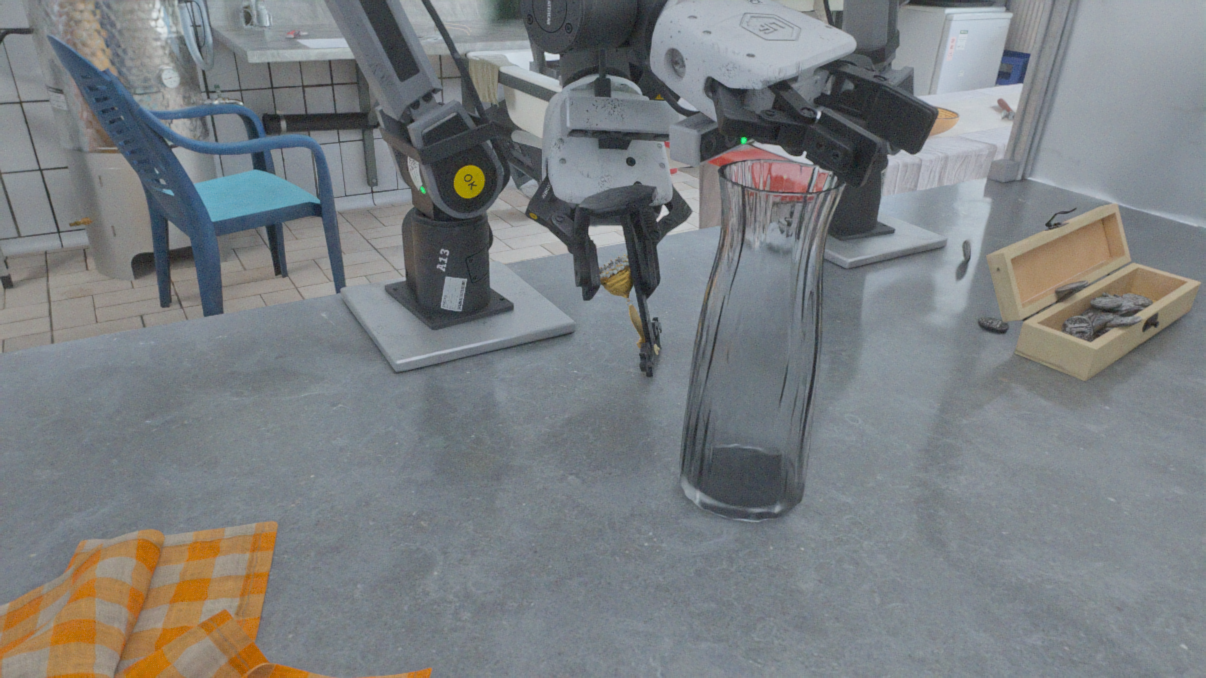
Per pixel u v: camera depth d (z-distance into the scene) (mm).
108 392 597
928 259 904
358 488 509
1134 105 1084
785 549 473
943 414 613
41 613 396
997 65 4998
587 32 519
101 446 538
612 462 543
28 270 3021
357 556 455
